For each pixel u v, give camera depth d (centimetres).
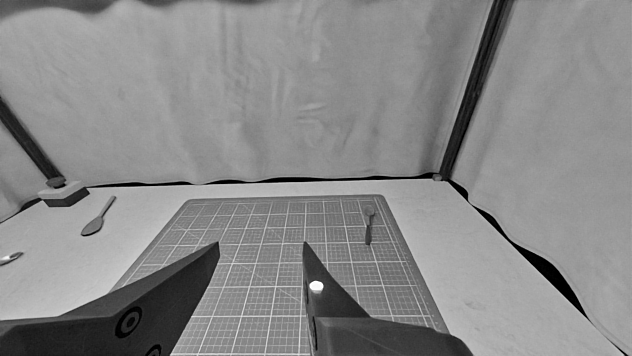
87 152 69.2
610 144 32.2
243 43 53.2
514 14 46.1
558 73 38.0
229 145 66.6
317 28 50.6
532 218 42.2
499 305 35.3
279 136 66.1
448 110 61.7
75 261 46.9
